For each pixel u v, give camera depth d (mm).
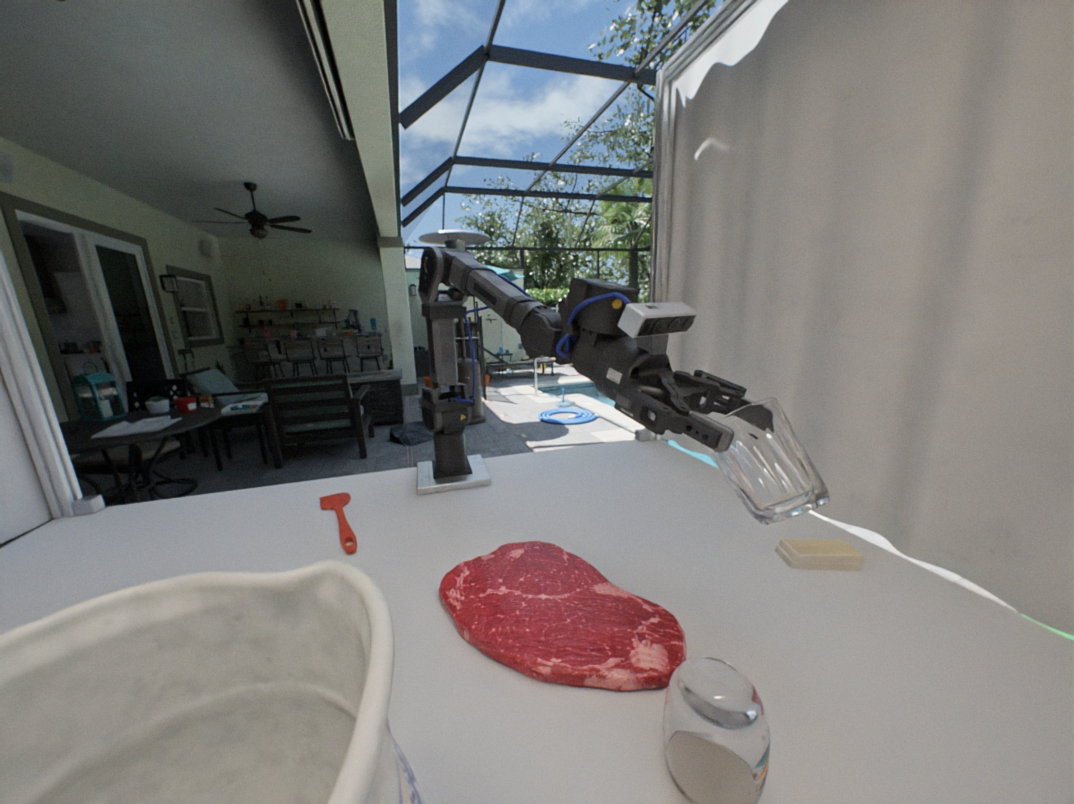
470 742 299
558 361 498
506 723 312
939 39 430
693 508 641
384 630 152
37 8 2213
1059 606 375
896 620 398
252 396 4279
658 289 904
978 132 404
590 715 316
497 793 266
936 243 454
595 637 371
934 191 451
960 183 424
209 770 217
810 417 615
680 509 639
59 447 689
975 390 426
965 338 426
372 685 129
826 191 561
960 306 426
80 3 2191
